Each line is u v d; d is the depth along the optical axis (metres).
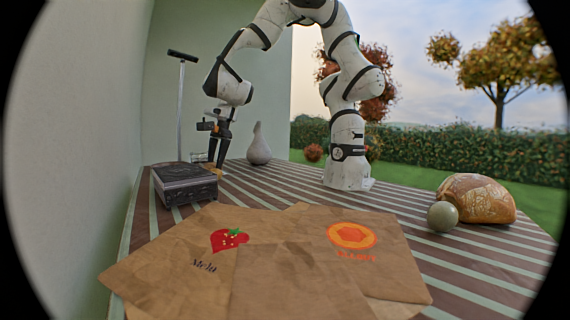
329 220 0.322
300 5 0.417
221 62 0.494
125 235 0.208
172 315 0.109
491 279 0.125
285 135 2.474
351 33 0.433
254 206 0.386
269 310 0.130
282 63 2.264
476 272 0.142
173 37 1.329
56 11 0.102
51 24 0.100
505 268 0.133
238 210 0.356
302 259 0.209
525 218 0.234
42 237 0.095
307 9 0.438
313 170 0.796
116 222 0.357
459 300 0.114
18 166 0.079
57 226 0.120
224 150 0.622
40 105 0.105
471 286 0.125
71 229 0.147
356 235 0.266
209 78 0.499
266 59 2.088
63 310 0.092
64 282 0.107
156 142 1.412
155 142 1.406
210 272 0.173
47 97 0.115
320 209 0.373
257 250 0.224
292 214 0.347
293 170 0.783
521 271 0.120
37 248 0.086
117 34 0.345
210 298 0.137
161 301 0.120
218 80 0.511
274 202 0.415
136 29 0.608
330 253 0.220
